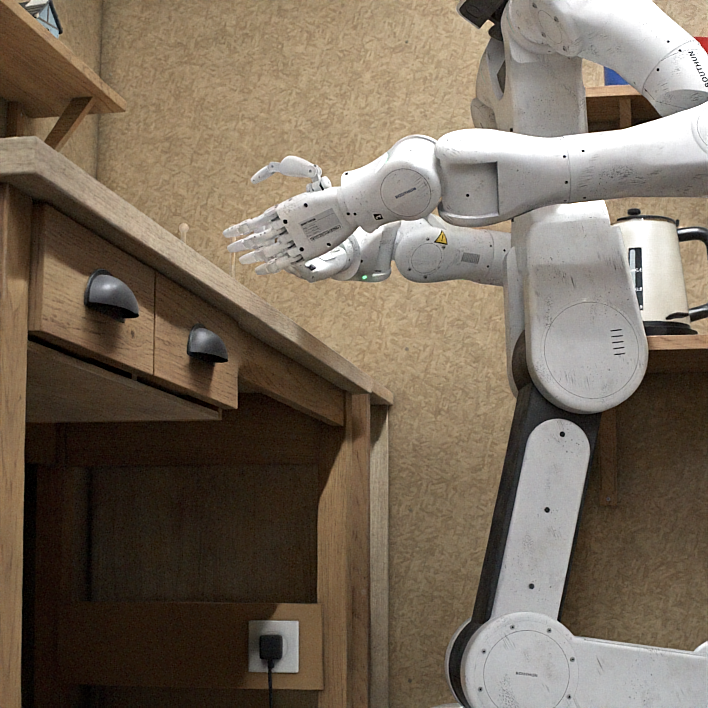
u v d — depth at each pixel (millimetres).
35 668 2579
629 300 1981
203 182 2981
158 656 2525
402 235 2172
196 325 1636
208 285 1622
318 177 1844
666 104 1825
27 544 2630
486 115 2299
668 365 2669
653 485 2746
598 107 2759
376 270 2163
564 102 2040
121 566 2893
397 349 2866
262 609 2504
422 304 2869
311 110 2960
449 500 2811
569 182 1756
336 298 2901
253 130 2976
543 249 1981
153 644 2530
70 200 1236
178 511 2887
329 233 1845
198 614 2522
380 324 2879
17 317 1187
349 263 2107
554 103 2039
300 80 2972
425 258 2166
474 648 1905
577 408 1962
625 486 2755
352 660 2577
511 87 2041
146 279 1477
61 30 2477
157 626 2532
